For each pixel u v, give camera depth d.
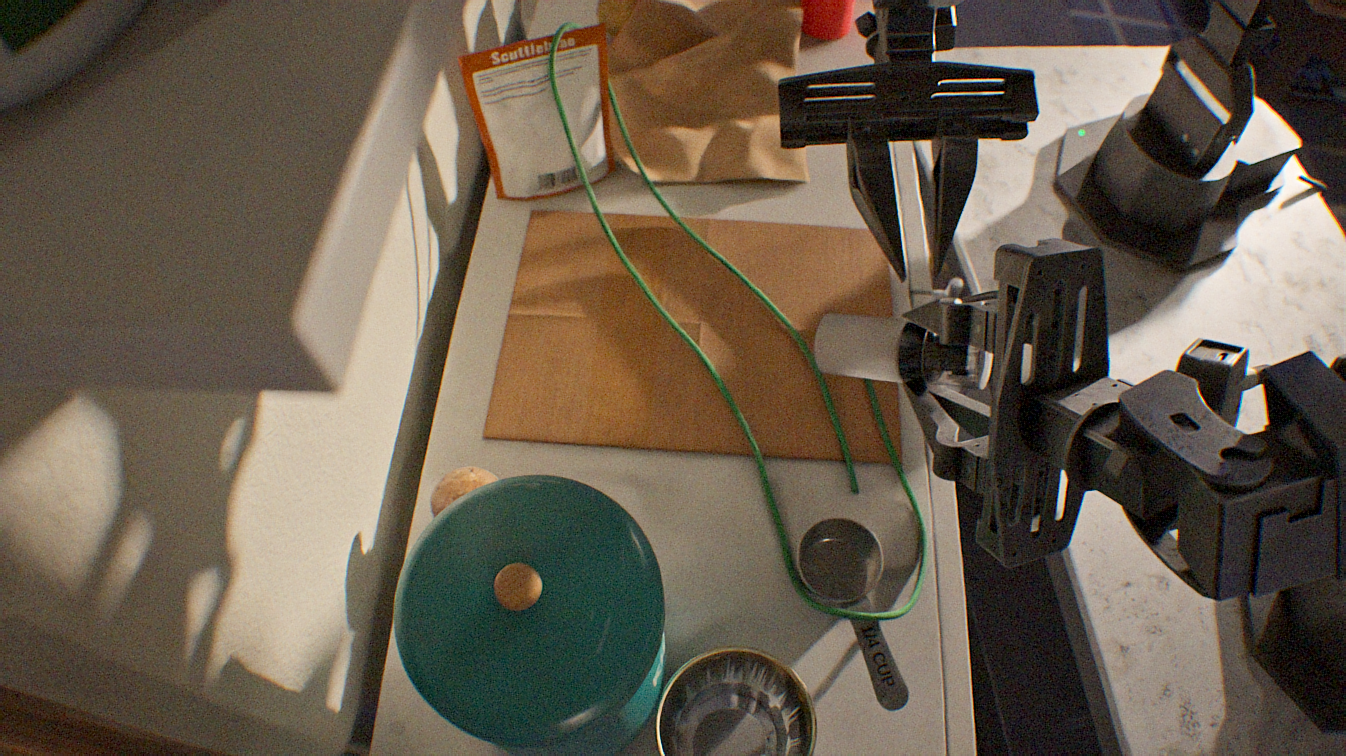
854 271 0.662
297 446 0.441
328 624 0.484
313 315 0.110
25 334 0.108
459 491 0.532
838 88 0.472
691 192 0.706
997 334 0.364
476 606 0.378
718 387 0.608
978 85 0.463
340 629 0.501
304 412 0.448
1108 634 0.604
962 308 0.378
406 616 0.379
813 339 0.630
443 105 0.650
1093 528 0.647
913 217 0.699
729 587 0.540
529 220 0.683
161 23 0.140
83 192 0.119
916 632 0.526
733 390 0.607
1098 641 0.603
